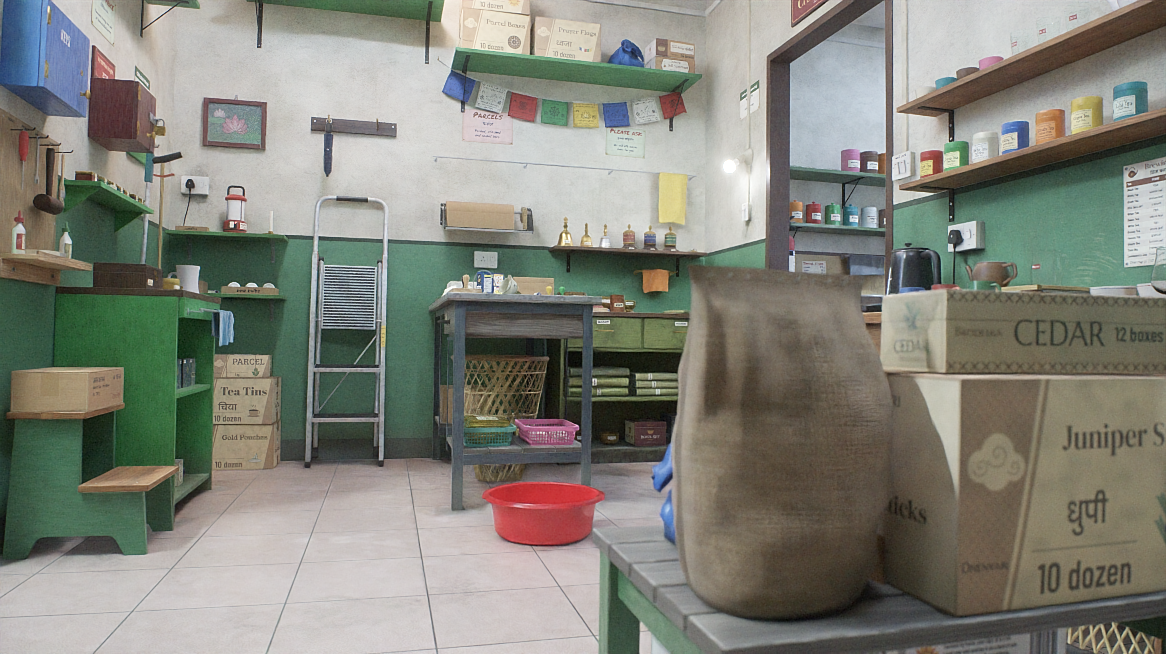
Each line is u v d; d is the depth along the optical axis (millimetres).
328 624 1671
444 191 4090
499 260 4162
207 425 3091
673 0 4444
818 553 668
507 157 4180
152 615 1691
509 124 4182
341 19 3962
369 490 3160
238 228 3688
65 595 1799
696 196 4465
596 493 2518
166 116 3635
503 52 3888
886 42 2829
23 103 2189
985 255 2346
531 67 4055
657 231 4399
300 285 3895
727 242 4167
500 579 2017
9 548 2067
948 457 685
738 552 672
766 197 3730
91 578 1932
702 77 4485
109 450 2385
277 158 3873
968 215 2419
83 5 2595
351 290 3859
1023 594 690
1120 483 722
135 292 2508
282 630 1629
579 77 4201
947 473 685
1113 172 1918
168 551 2199
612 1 4333
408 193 4041
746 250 3944
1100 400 718
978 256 2375
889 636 644
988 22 2340
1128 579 726
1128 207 1871
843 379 694
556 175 4250
